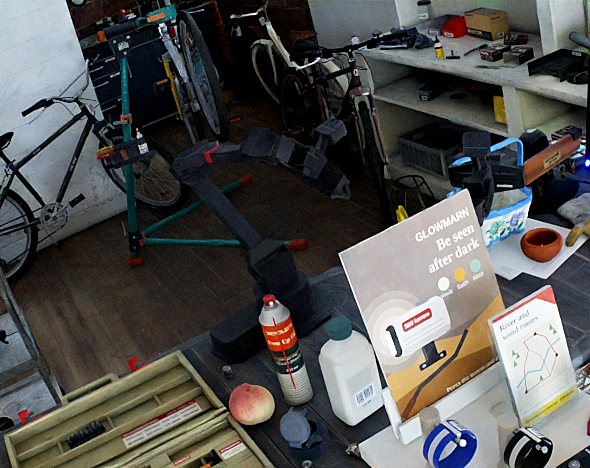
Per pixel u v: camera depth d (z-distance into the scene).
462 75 3.202
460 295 0.953
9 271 4.272
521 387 0.873
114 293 3.854
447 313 0.946
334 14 4.933
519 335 0.867
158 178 5.219
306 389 1.377
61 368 3.323
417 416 0.930
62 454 1.365
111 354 3.335
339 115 3.945
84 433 1.420
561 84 2.729
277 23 5.788
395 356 0.919
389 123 4.216
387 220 3.496
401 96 3.877
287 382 1.358
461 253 0.949
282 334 1.307
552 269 1.564
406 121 4.270
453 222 0.942
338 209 4.087
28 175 4.448
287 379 1.354
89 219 4.728
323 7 5.021
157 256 4.119
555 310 0.885
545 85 2.757
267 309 1.297
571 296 1.462
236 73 7.054
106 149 3.588
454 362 0.956
